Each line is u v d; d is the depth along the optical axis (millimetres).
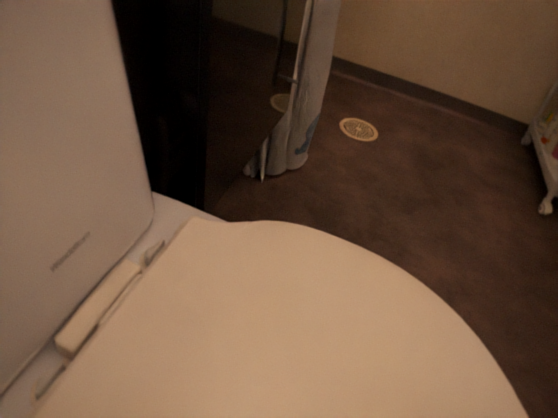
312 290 392
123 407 286
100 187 368
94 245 378
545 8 1555
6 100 257
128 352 317
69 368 301
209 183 660
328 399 317
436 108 1898
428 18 1723
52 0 272
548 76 1660
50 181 309
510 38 1642
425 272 1103
